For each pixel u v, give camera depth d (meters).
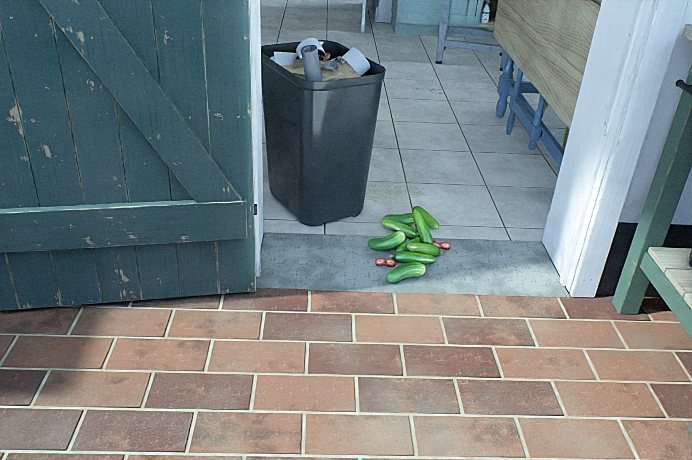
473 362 1.584
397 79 3.423
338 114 1.887
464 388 1.507
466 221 2.174
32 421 1.354
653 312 1.800
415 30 4.213
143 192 1.536
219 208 1.576
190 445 1.324
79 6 1.281
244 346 1.587
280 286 1.803
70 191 1.498
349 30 4.233
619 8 1.600
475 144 2.738
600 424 1.436
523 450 1.362
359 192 2.098
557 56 2.102
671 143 1.544
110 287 1.654
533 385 1.529
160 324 1.638
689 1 1.437
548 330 1.706
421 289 1.828
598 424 1.436
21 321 1.620
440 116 2.995
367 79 1.871
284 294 1.773
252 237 1.662
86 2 1.280
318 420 1.399
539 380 1.548
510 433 1.399
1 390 1.422
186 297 1.739
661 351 1.660
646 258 1.666
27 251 1.534
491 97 3.262
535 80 2.310
